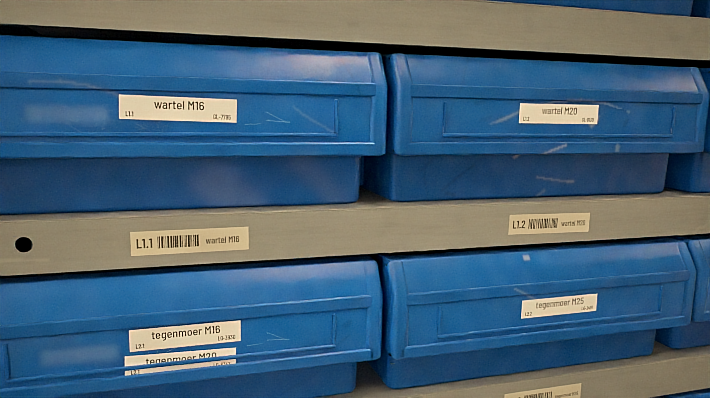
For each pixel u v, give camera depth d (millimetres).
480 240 387
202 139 319
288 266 353
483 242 388
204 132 318
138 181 331
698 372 465
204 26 316
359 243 362
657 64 869
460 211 380
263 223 342
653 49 405
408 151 354
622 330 417
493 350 413
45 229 308
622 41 397
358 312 359
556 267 400
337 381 385
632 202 420
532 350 423
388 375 395
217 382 360
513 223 393
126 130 307
